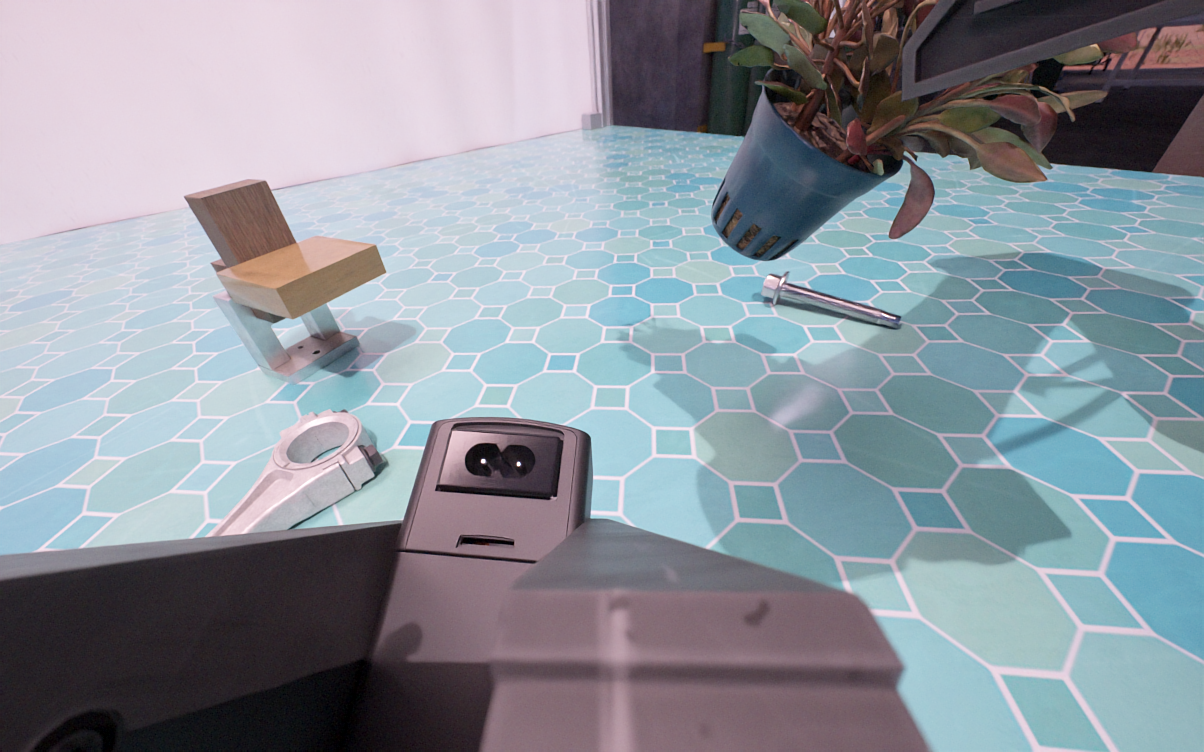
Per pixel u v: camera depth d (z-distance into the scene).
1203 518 0.178
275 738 0.064
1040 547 0.173
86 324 0.406
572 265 0.435
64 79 0.629
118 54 0.651
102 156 0.684
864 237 0.438
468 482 0.099
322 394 0.291
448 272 0.443
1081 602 0.156
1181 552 0.168
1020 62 0.082
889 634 0.152
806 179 0.141
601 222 0.535
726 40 2.510
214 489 0.230
